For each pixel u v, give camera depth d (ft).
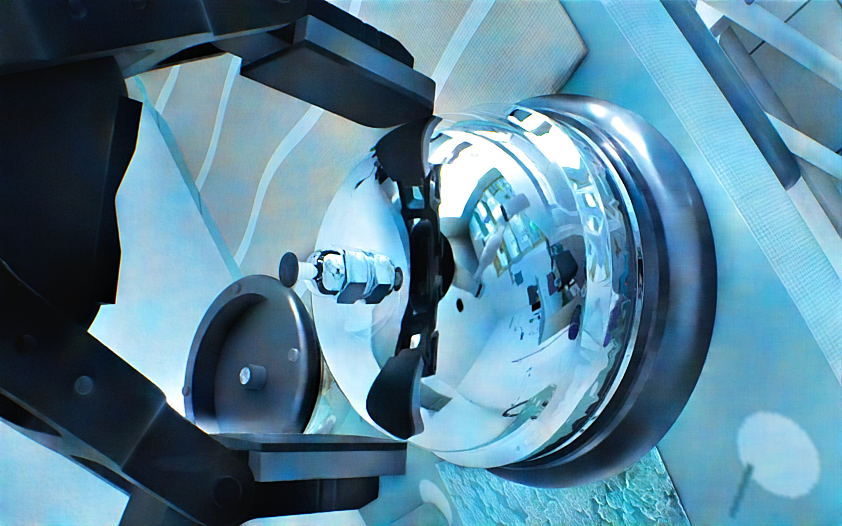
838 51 3.292
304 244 1.242
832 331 0.656
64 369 0.291
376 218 0.463
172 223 1.688
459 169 0.448
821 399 0.668
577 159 0.480
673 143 0.681
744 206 0.662
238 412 1.175
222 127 1.344
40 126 0.298
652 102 0.680
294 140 1.165
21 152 0.292
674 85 0.674
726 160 0.668
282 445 0.407
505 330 0.438
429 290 0.438
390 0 0.882
